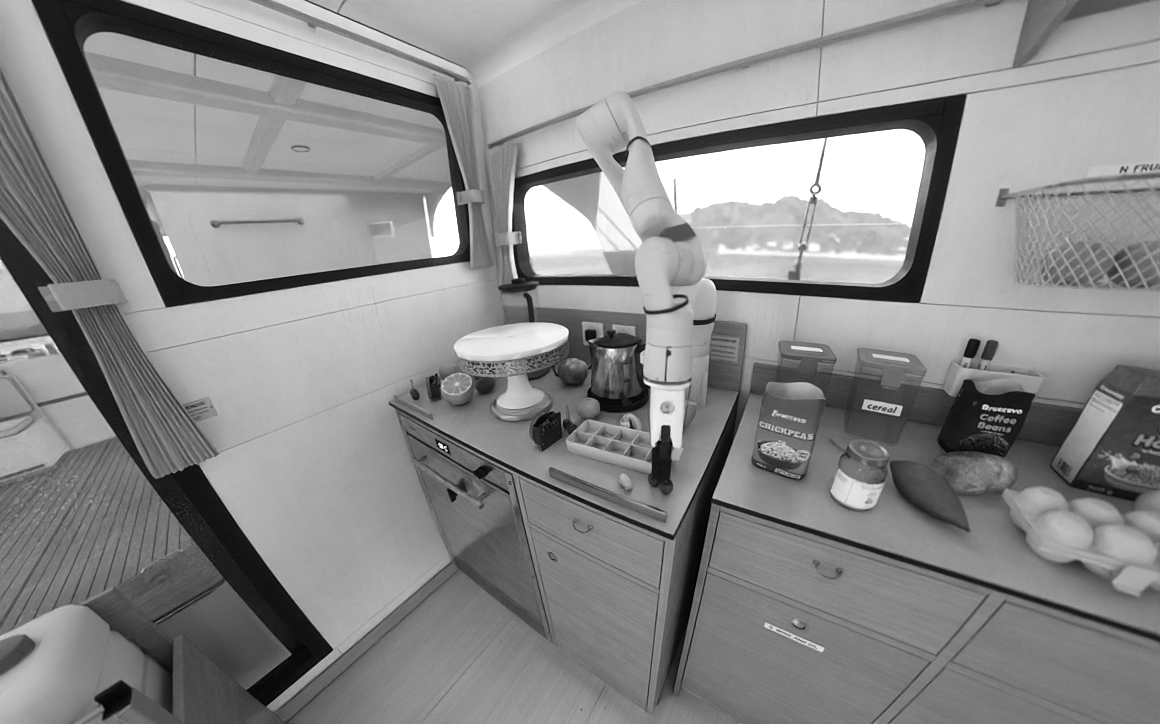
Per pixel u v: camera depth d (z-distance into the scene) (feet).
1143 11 1.038
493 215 3.984
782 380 2.631
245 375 2.168
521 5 2.391
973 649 1.146
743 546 1.724
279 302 2.298
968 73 1.432
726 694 2.288
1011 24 1.277
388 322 3.126
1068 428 1.593
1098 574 0.946
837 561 1.418
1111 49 1.130
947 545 1.190
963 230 1.674
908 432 2.006
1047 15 1.105
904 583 1.253
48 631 1.255
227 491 2.128
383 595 3.366
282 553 2.480
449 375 3.342
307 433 2.597
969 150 1.540
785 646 1.775
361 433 3.025
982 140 1.493
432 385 3.061
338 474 2.862
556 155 3.191
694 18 2.087
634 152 1.517
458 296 3.809
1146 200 1.204
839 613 1.492
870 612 1.388
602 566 2.014
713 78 2.179
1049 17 1.094
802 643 1.685
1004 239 1.572
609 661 2.520
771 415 1.717
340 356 2.770
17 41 1.131
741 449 2.075
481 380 3.193
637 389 2.732
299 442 2.546
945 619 1.185
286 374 2.410
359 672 2.989
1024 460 1.585
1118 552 0.886
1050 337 1.569
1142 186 1.198
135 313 1.632
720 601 1.971
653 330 1.492
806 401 1.566
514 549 2.689
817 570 1.450
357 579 3.092
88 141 1.368
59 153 1.298
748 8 1.890
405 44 2.678
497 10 2.421
